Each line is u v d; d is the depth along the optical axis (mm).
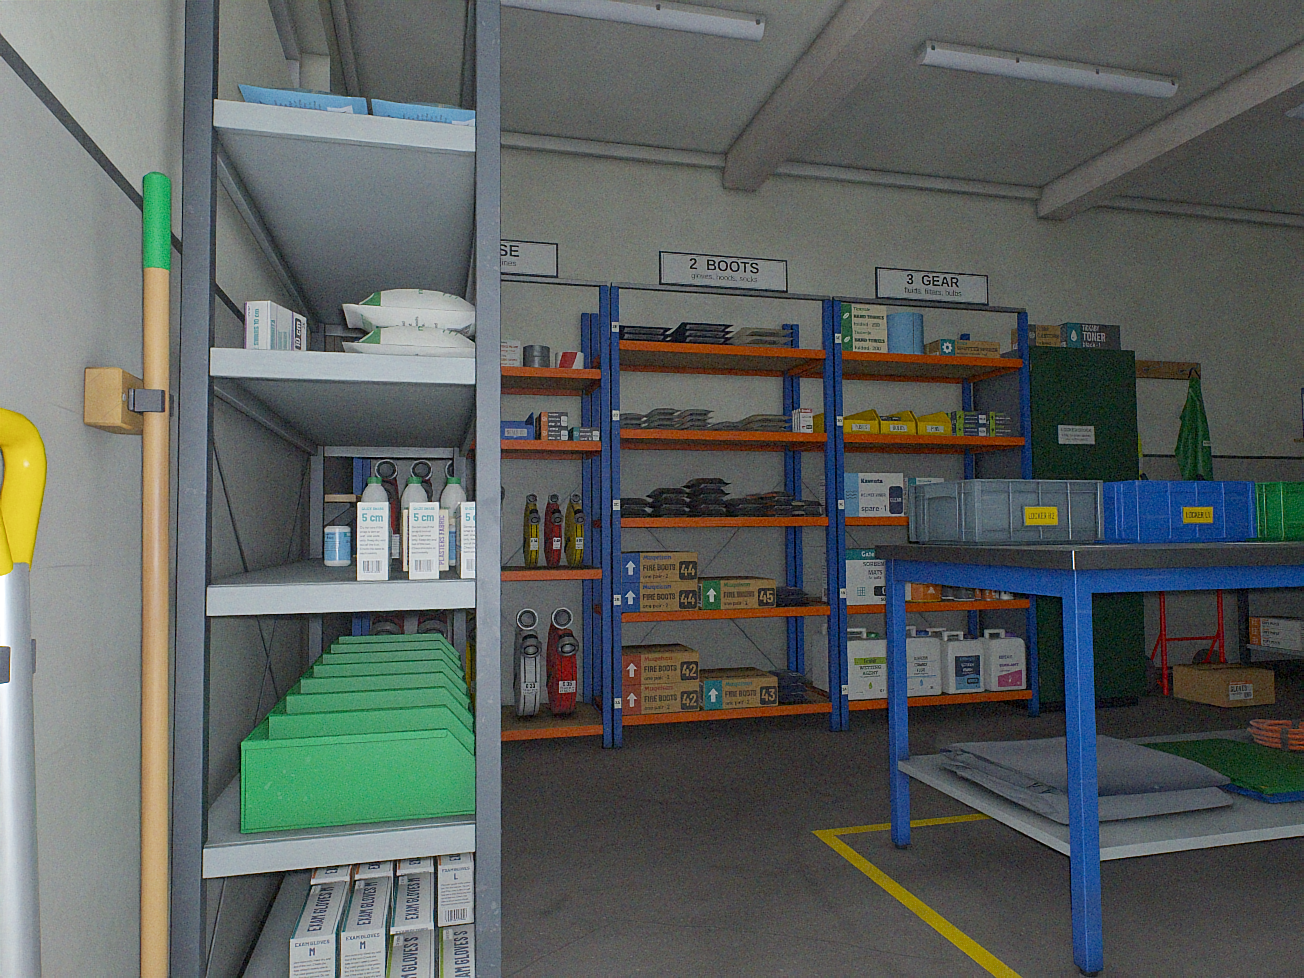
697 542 4256
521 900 2115
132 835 1018
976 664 4039
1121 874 2240
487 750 1210
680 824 2649
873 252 4574
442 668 1900
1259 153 4387
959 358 4080
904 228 4627
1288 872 2243
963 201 4726
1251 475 5131
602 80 3618
